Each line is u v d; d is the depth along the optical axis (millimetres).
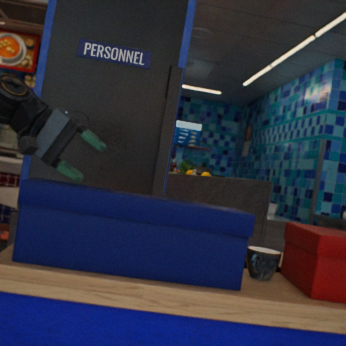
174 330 675
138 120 1233
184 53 1234
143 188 1244
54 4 1191
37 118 806
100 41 1210
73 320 658
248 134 7639
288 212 5280
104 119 1223
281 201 5571
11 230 1180
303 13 3622
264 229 2276
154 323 672
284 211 5414
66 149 1217
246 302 676
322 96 4826
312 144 4897
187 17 1229
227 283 711
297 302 697
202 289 687
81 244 677
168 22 1226
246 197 2262
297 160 5261
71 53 1204
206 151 8414
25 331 651
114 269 685
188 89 7659
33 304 652
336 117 4657
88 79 1213
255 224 2271
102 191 687
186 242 700
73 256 676
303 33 4078
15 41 5526
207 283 706
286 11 3642
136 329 669
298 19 3768
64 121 807
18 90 797
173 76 1218
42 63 1196
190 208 695
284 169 5647
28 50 5546
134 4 1214
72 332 659
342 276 735
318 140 4755
